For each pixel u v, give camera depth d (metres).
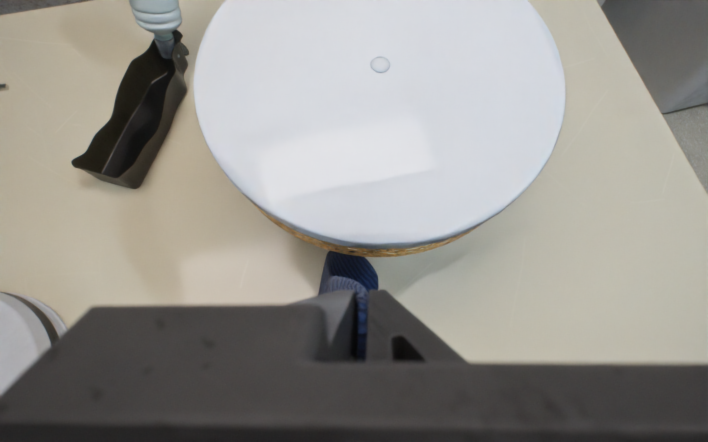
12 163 0.494
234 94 0.290
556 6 0.592
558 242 0.469
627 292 0.450
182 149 0.503
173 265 0.453
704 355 0.428
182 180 0.489
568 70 0.553
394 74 0.297
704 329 0.437
